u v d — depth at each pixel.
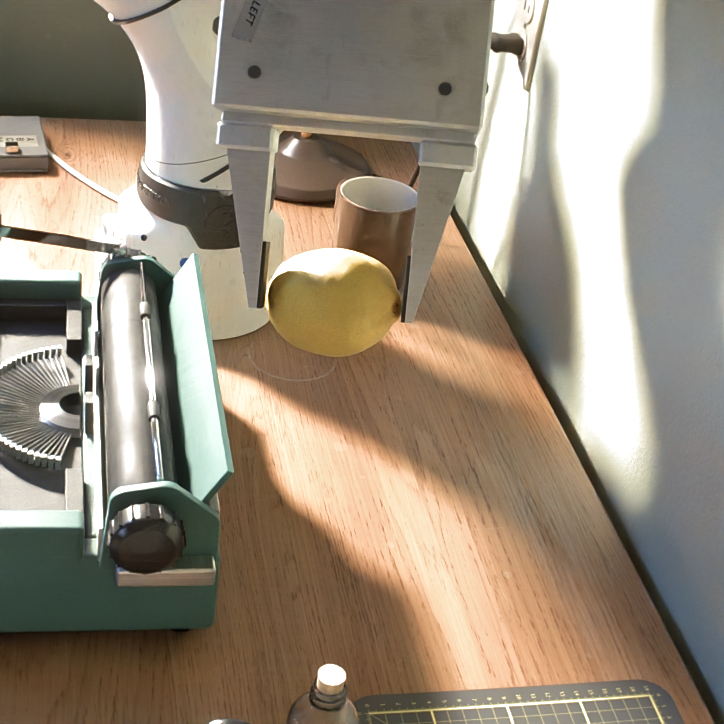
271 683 0.798
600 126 1.081
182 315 0.903
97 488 0.770
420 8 0.567
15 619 0.779
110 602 0.785
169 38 0.988
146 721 0.758
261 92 0.573
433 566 0.914
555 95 1.182
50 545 0.751
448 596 0.889
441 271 1.297
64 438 0.861
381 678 0.815
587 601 0.903
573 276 1.137
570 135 1.147
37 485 0.823
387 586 0.890
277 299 0.608
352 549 0.918
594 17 1.093
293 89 0.573
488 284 1.367
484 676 0.828
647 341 0.990
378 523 0.947
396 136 0.592
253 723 0.768
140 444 0.764
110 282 0.931
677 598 0.931
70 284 0.990
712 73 0.889
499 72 1.338
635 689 0.830
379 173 1.481
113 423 0.791
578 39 1.129
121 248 0.941
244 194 0.599
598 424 1.079
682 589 0.924
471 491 0.995
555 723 0.796
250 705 0.780
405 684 0.813
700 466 0.902
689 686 0.843
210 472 0.749
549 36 1.198
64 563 0.761
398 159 1.523
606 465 1.062
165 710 0.767
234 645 0.822
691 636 0.908
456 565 0.918
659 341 0.969
